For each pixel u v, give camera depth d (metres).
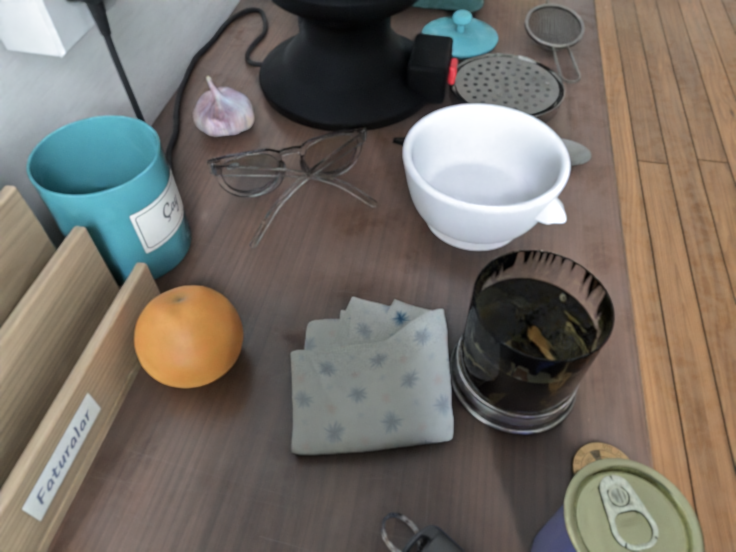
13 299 0.370
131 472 0.364
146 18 0.566
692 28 2.435
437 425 0.363
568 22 0.696
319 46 0.571
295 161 0.558
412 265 0.474
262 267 0.472
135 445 0.375
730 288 1.548
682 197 1.775
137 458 0.370
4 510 0.293
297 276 0.466
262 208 0.516
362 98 0.575
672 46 2.343
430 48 0.598
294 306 0.447
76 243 0.371
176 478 0.362
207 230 0.499
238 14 0.735
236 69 0.661
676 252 1.630
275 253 0.482
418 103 0.593
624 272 0.470
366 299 0.452
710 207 1.749
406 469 0.366
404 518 0.342
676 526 0.261
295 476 0.363
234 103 0.556
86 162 0.457
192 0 0.652
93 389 0.355
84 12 0.410
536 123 0.481
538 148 0.486
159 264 0.453
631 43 2.358
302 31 0.592
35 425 0.358
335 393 0.377
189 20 0.652
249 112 0.566
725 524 1.164
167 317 0.360
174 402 0.395
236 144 0.574
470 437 0.380
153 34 0.583
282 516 0.347
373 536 0.340
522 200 0.491
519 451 0.374
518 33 0.716
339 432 0.359
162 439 0.378
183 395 0.398
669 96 2.119
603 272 0.470
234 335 0.379
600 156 0.565
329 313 0.443
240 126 0.562
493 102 0.589
